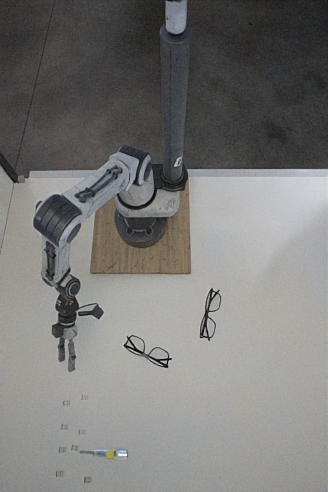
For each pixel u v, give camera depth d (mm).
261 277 968
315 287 952
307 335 905
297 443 815
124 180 662
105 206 1050
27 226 1052
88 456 819
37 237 1037
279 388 860
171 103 603
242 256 993
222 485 789
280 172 1097
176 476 798
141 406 856
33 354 910
